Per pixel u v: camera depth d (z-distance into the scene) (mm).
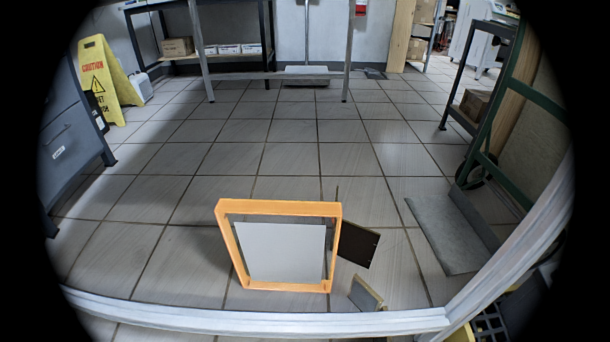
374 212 926
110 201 963
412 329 410
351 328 413
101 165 1174
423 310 433
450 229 847
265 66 1897
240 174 1114
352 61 2434
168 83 2253
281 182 1068
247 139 1368
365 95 1925
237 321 429
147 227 859
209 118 1592
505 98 902
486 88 2210
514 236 280
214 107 1739
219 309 638
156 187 1039
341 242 727
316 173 1120
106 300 432
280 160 1203
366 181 1073
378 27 2221
